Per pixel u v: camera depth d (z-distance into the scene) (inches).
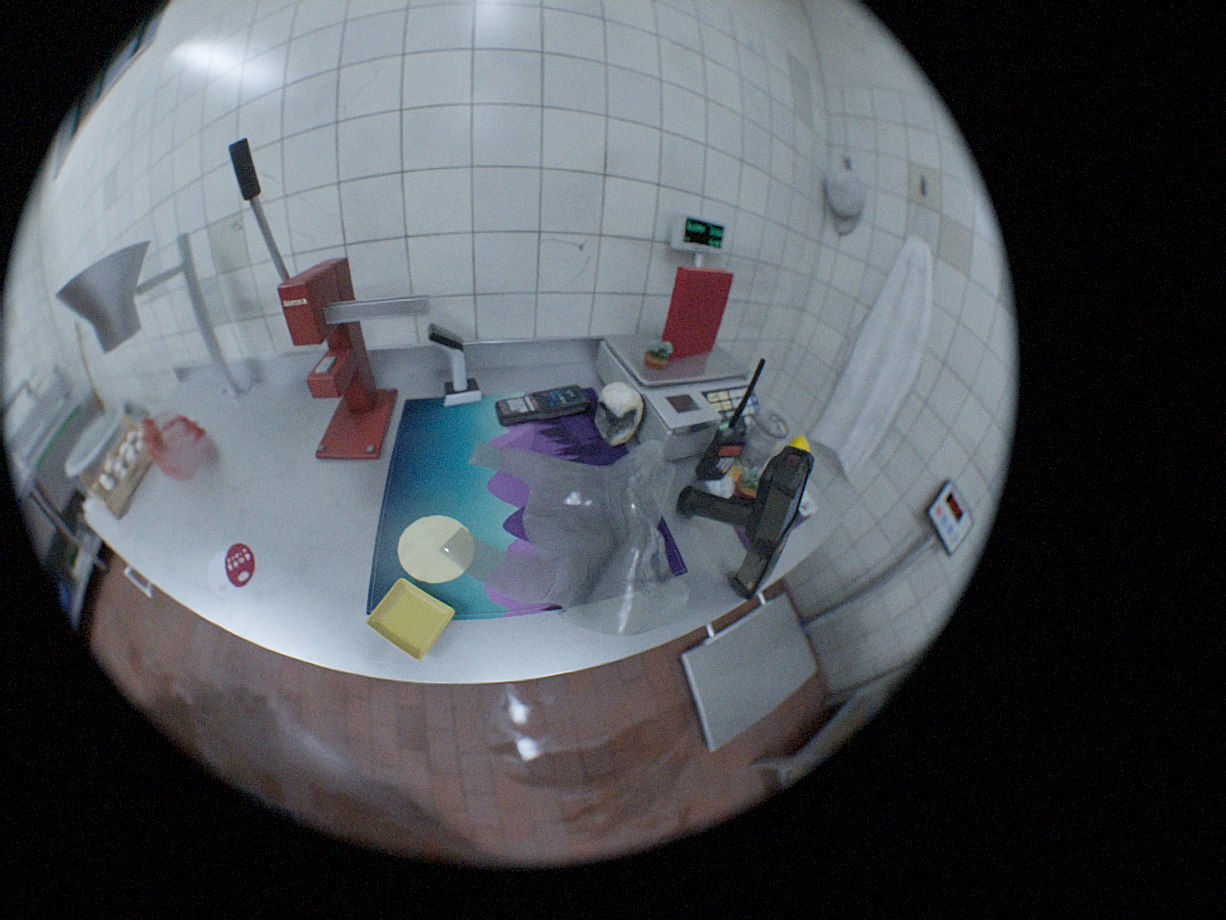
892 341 14.85
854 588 12.82
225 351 25.83
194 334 23.66
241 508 14.00
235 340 25.43
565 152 20.90
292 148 16.87
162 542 8.57
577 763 11.38
